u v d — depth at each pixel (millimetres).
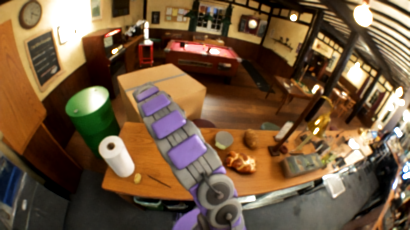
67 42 1348
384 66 1692
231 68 3424
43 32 791
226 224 262
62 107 1506
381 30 693
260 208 1484
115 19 2628
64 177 1012
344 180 1781
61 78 1407
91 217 1007
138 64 4071
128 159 616
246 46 5728
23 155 481
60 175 949
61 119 1490
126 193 590
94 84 2316
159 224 1204
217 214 258
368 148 1123
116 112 2383
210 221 253
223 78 4113
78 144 1683
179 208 1104
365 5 179
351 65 4942
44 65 994
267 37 5125
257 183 741
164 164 759
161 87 1616
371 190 1408
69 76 1585
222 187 271
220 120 2686
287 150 930
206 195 260
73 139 1715
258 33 5180
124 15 2852
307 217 1320
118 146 545
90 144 1405
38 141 694
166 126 297
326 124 512
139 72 1833
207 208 259
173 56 3119
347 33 2521
